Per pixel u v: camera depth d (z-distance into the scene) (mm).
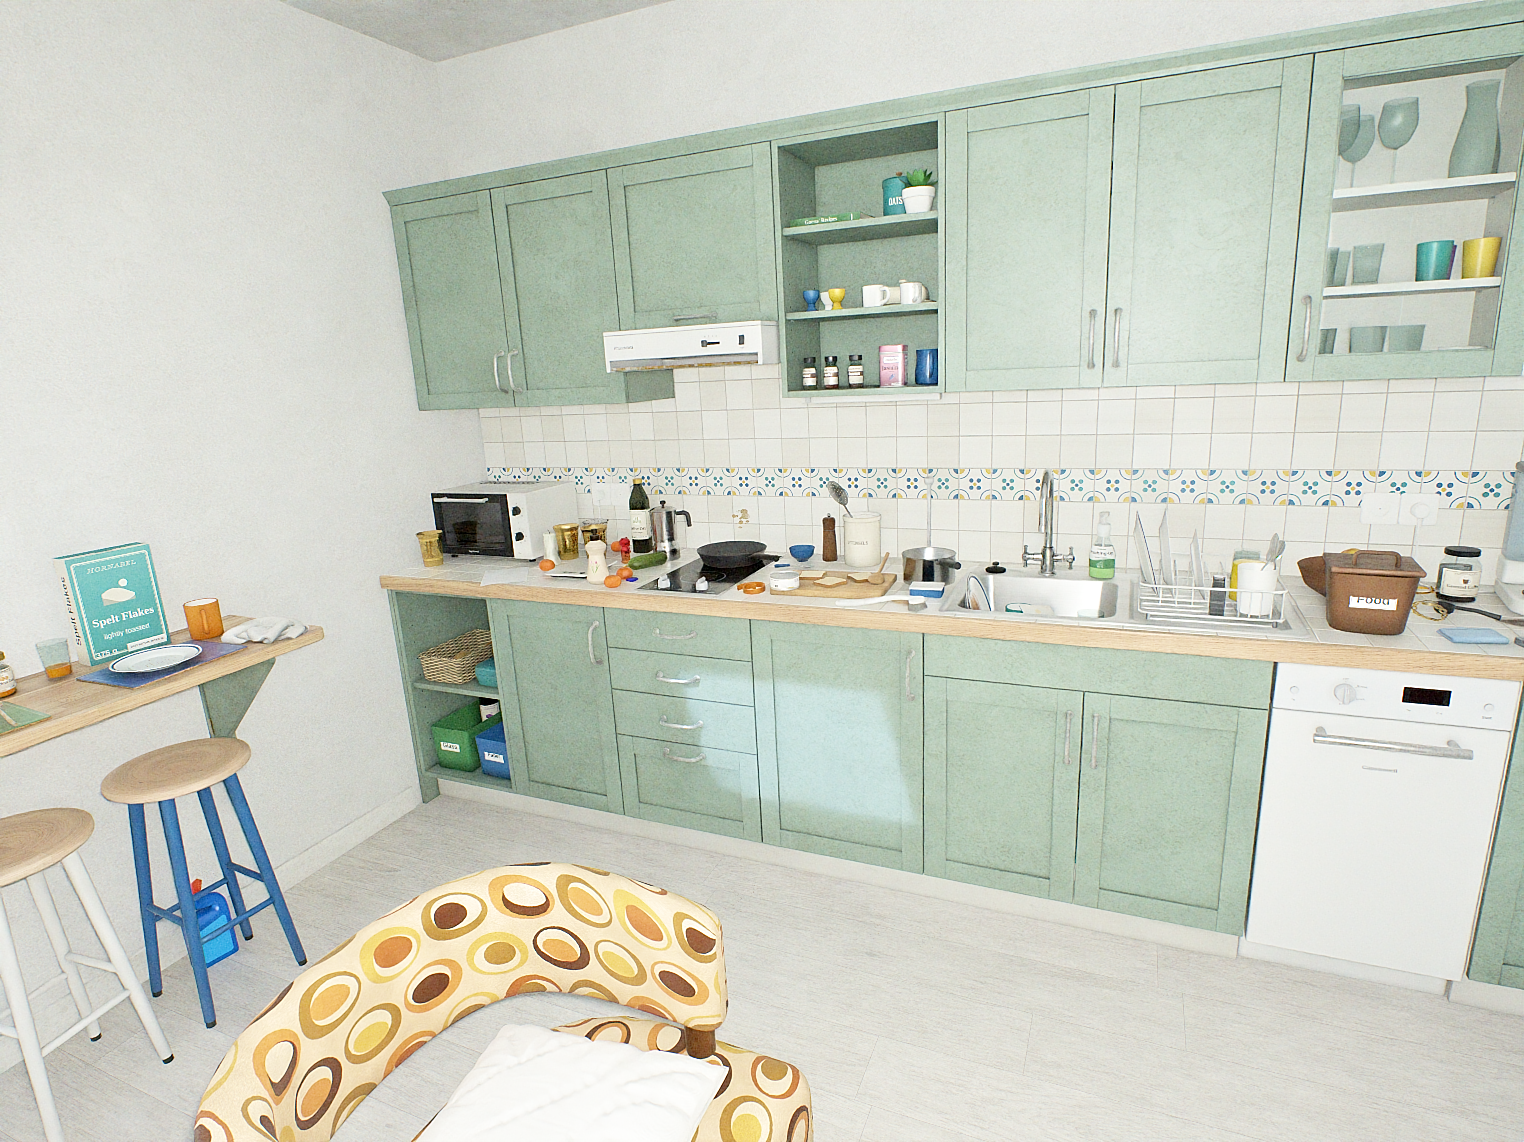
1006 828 2235
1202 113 1890
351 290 2765
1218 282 1959
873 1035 1964
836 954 2242
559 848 2814
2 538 1928
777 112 2586
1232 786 1967
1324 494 2243
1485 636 1753
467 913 1390
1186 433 2344
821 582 2415
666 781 2666
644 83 2735
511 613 2745
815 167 2554
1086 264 2055
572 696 2738
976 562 2669
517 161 2995
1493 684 1709
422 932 1340
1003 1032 1951
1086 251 2048
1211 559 2395
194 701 2362
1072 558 2426
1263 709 1902
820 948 2268
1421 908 1870
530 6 2613
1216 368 1998
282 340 2549
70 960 1953
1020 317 2153
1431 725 1776
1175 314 2011
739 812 2580
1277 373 1950
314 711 2724
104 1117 1832
